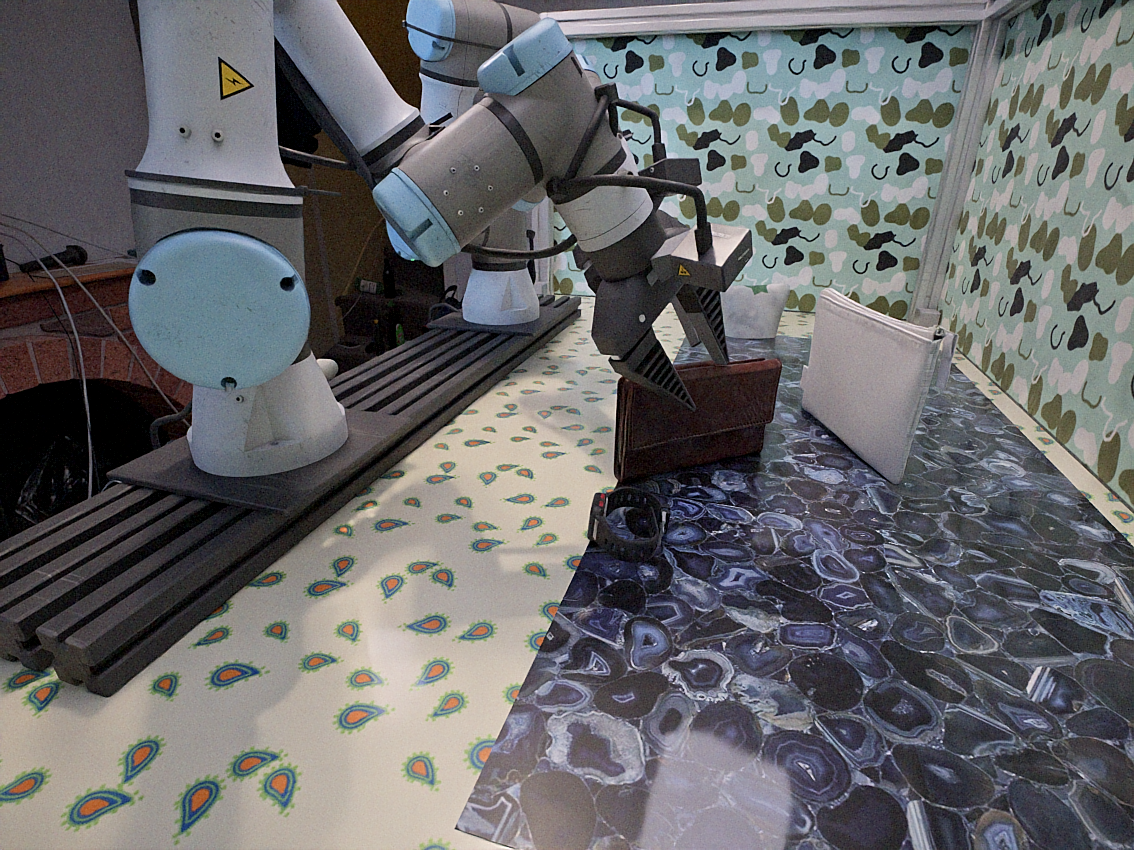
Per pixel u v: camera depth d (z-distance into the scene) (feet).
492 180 1.180
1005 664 1.144
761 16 3.361
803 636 1.216
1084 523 1.617
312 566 1.417
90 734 0.980
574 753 0.966
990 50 3.116
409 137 1.389
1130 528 1.598
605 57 3.771
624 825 0.858
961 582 1.379
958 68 3.265
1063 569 1.425
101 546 1.262
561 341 3.297
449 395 2.202
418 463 1.920
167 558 1.224
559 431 2.167
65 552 1.284
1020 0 2.682
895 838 0.839
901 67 3.341
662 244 1.415
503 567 1.424
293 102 5.933
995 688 1.090
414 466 1.901
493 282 2.966
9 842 0.812
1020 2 2.787
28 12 4.633
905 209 3.622
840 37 3.369
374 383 2.238
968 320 3.131
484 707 1.051
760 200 3.845
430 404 2.071
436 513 1.644
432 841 0.835
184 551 1.259
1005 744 0.979
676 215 4.036
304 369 1.572
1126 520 1.636
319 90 1.328
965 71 3.261
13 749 0.948
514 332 2.894
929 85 3.336
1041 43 2.622
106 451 5.696
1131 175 1.866
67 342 4.419
